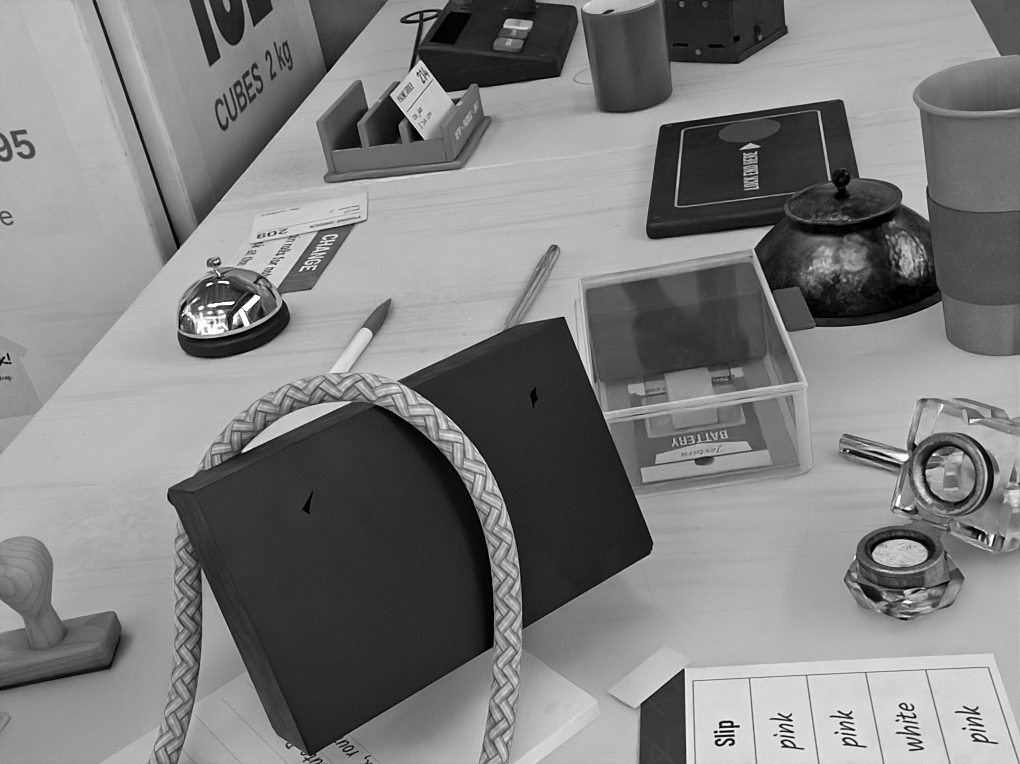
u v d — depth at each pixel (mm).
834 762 537
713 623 622
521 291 983
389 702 545
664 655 607
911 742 539
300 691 529
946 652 580
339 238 1144
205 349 975
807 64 1312
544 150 1245
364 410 545
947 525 611
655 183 1081
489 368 570
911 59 1263
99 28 1569
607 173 1161
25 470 883
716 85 1312
